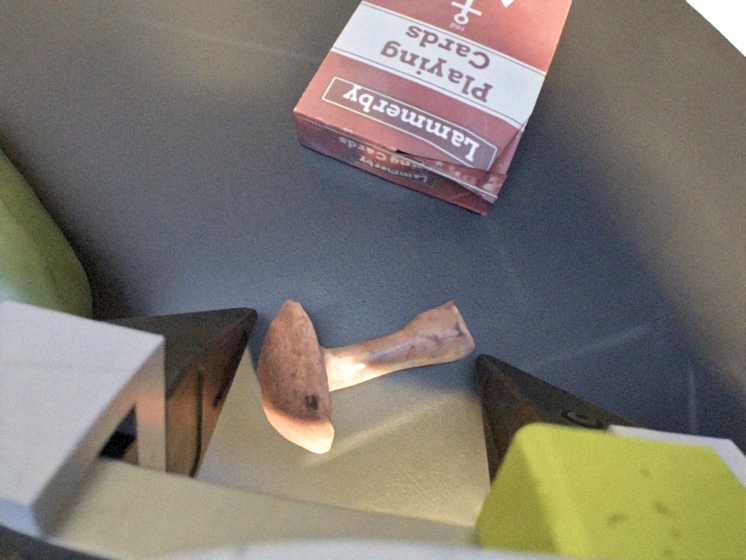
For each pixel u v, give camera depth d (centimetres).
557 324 13.6
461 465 12.4
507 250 14.1
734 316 14.0
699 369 13.4
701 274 14.3
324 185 14.3
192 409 7.6
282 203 14.1
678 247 14.5
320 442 10.0
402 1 14.1
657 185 15.0
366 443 12.4
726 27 17.4
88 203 13.8
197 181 14.1
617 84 16.1
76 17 15.7
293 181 14.3
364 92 13.1
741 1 18.0
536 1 14.5
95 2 15.9
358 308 13.4
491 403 10.8
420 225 14.1
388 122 12.9
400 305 13.5
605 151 15.3
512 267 14.0
